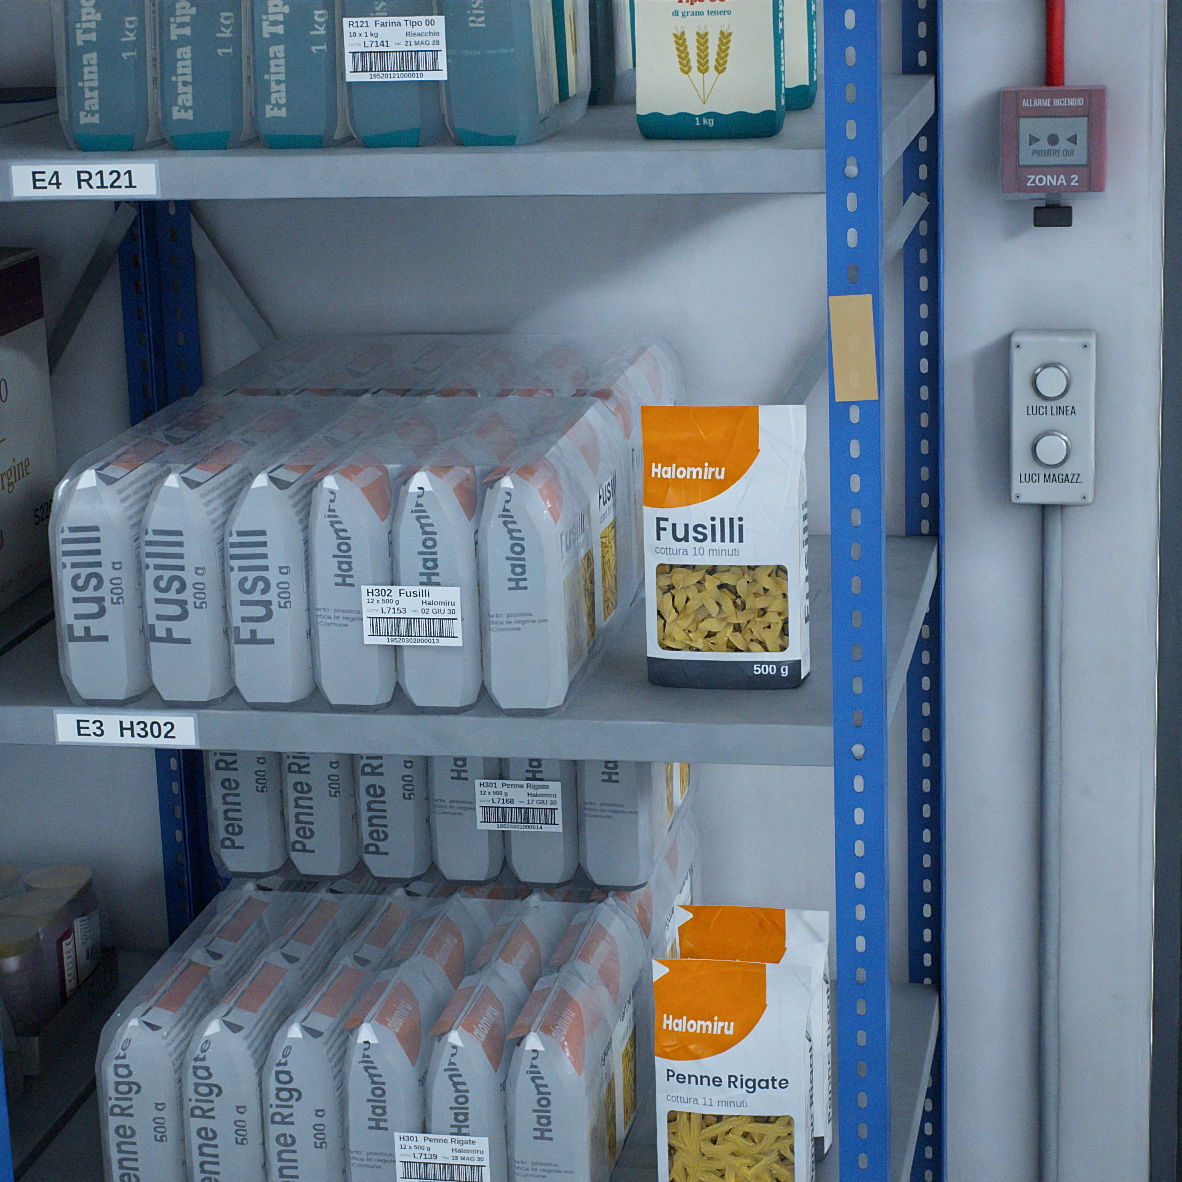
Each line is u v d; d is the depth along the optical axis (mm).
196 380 2811
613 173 2081
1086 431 2641
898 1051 2666
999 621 2746
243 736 2245
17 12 2781
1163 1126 2838
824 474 2743
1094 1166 2865
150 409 2827
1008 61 2617
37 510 2629
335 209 2770
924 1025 2721
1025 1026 2842
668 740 2180
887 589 2525
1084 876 2793
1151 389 2665
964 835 2806
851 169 2040
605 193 2086
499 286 2758
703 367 2740
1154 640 2723
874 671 2131
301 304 2800
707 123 2120
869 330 2068
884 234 2676
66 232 2827
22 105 2602
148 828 2970
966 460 2714
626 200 2714
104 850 2986
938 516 2705
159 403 2796
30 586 2614
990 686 2764
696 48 2107
